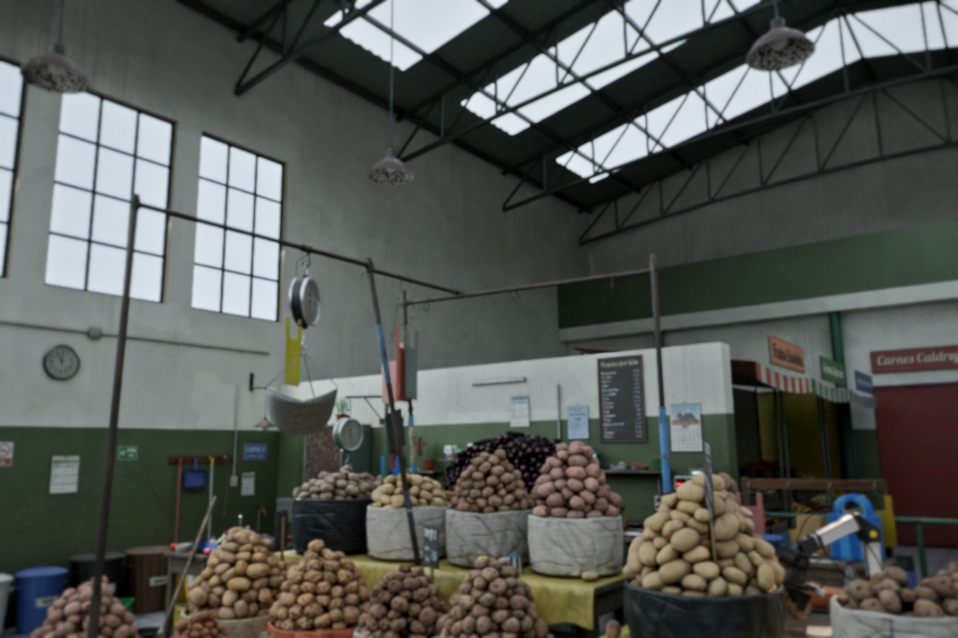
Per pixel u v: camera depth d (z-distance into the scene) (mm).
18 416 6968
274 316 9626
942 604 2335
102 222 7934
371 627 3367
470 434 7539
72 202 7702
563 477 3695
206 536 8379
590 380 6803
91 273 7775
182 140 8724
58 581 6645
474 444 4850
